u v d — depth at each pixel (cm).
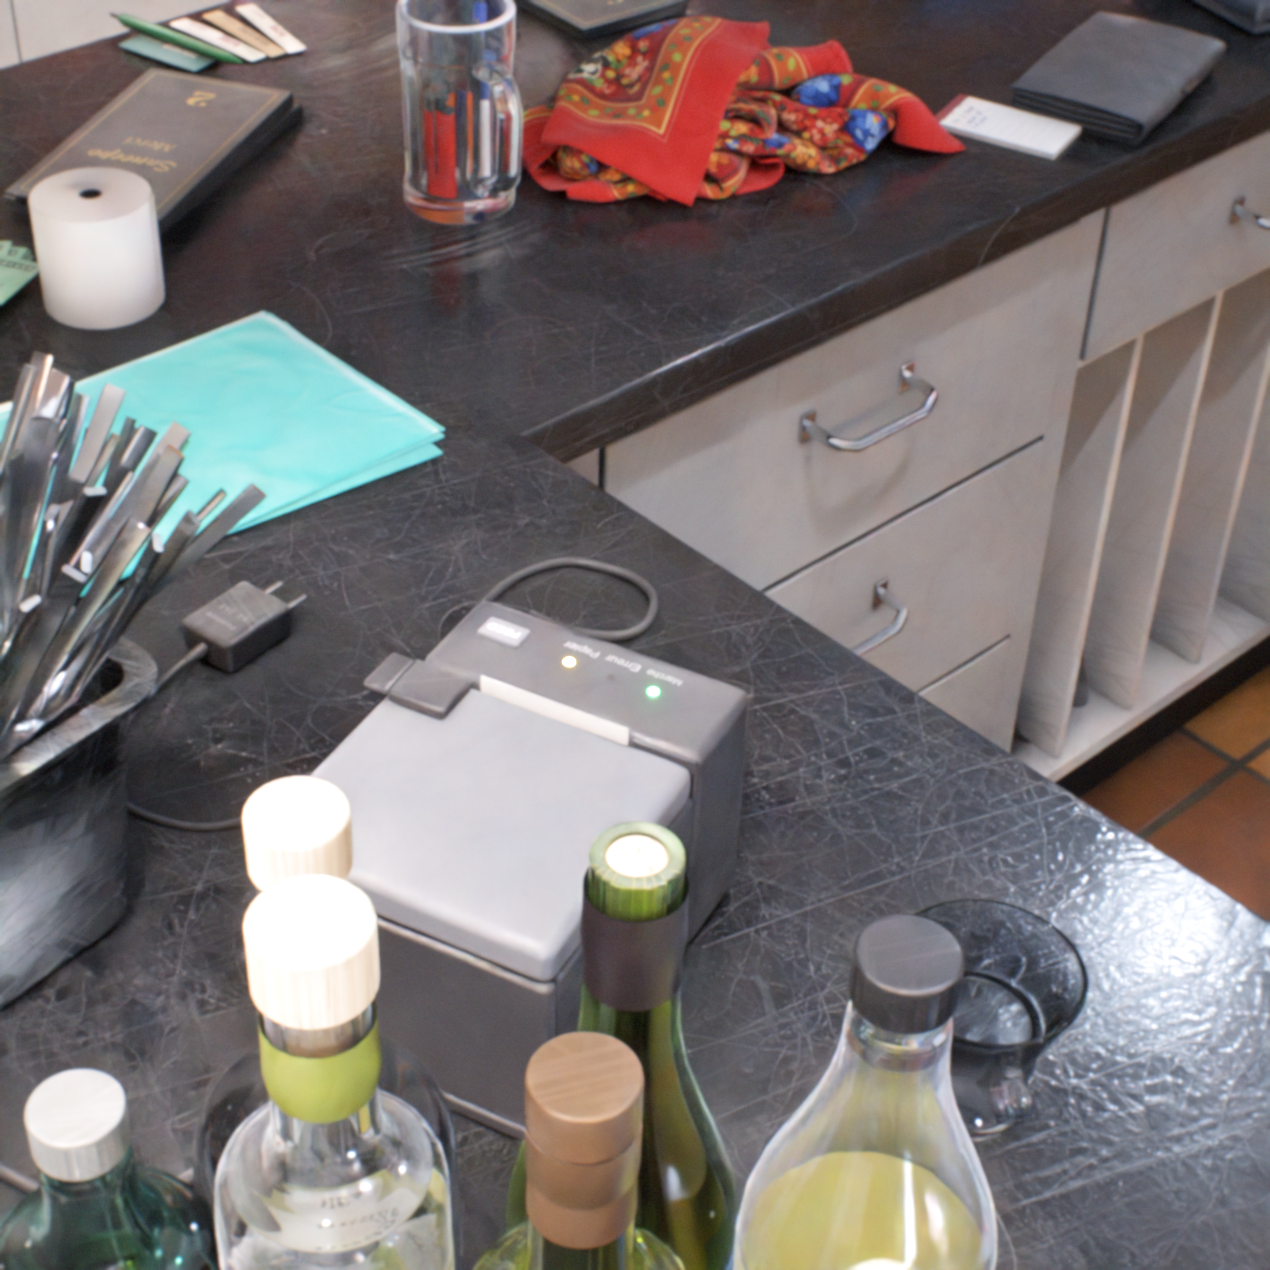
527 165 171.0
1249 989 107.4
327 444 140.6
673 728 101.5
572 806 97.2
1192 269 199.8
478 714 101.8
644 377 149.5
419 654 125.6
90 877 104.1
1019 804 117.3
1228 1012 106.2
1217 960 108.9
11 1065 101.4
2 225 163.1
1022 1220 96.4
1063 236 182.3
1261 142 197.4
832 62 174.9
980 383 184.4
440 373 149.0
